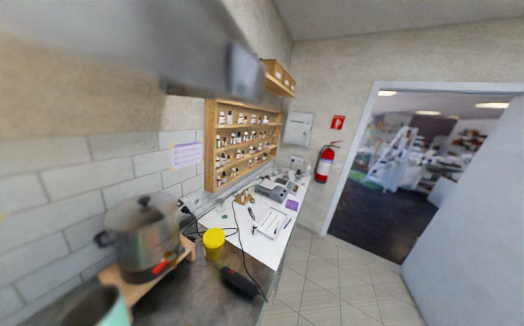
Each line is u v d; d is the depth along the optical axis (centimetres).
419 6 98.5
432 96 277.3
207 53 20.9
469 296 100.8
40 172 37.1
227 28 26.6
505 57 102.8
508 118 106.6
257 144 149.9
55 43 10.1
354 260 174.5
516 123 101.4
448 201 137.7
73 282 48.5
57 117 37.4
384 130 806.9
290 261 163.4
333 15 116.9
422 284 136.5
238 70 25.9
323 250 182.7
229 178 111.7
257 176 166.6
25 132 34.0
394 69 130.7
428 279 132.2
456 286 109.8
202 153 85.6
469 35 107.8
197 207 93.9
